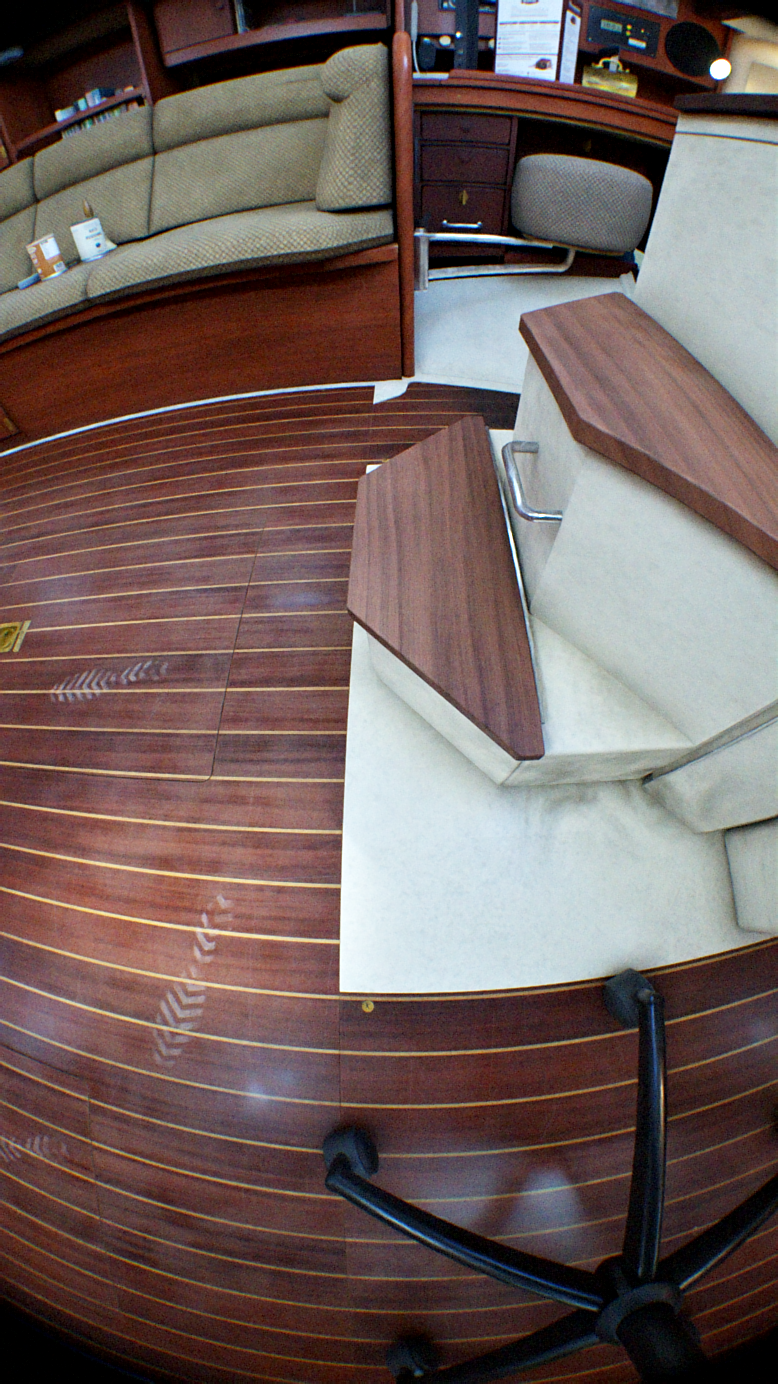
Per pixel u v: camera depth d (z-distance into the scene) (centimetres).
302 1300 20.3
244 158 61.9
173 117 50.3
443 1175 29.7
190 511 73.2
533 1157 30.3
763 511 19.4
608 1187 27.5
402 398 89.9
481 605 41.1
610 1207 26.1
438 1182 29.3
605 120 50.4
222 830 47.6
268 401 91.6
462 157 65.0
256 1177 28.9
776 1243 18.0
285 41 50.0
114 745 52.3
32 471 86.6
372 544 45.0
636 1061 34.7
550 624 41.5
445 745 52.3
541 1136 31.5
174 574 66.0
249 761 51.5
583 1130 31.4
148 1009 37.5
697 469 20.8
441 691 37.6
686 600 27.3
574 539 31.7
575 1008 38.1
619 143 63.2
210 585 64.6
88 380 82.6
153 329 74.8
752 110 11.1
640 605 31.1
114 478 80.5
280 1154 30.6
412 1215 21.6
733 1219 16.9
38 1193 22.6
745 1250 18.8
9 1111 28.0
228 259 56.5
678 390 25.6
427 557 44.0
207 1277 20.7
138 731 53.3
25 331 62.3
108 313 65.7
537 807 48.7
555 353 27.4
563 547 33.2
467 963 41.0
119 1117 30.7
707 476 20.5
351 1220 26.8
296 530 69.6
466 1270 23.1
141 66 41.5
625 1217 25.1
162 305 70.1
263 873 45.4
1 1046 32.3
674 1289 11.6
